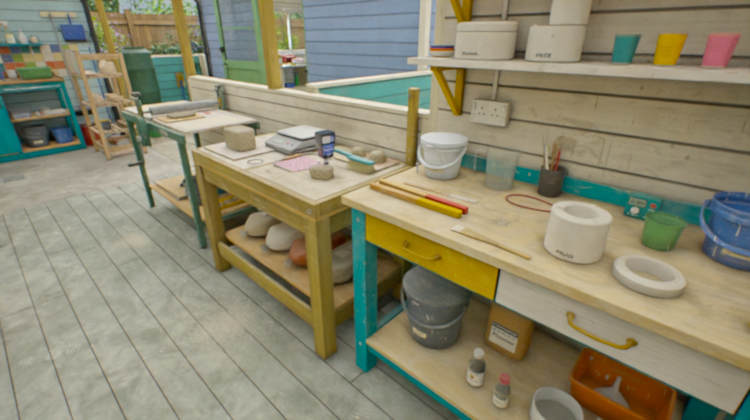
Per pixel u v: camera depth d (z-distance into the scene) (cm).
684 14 101.4
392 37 348.1
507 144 147.3
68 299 213.5
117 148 455.4
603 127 122.7
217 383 161.2
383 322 169.3
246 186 173.5
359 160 169.6
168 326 193.0
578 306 88.3
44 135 471.5
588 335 84.1
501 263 95.9
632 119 116.6
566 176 133.9
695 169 109.8
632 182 121.8
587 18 106.9
